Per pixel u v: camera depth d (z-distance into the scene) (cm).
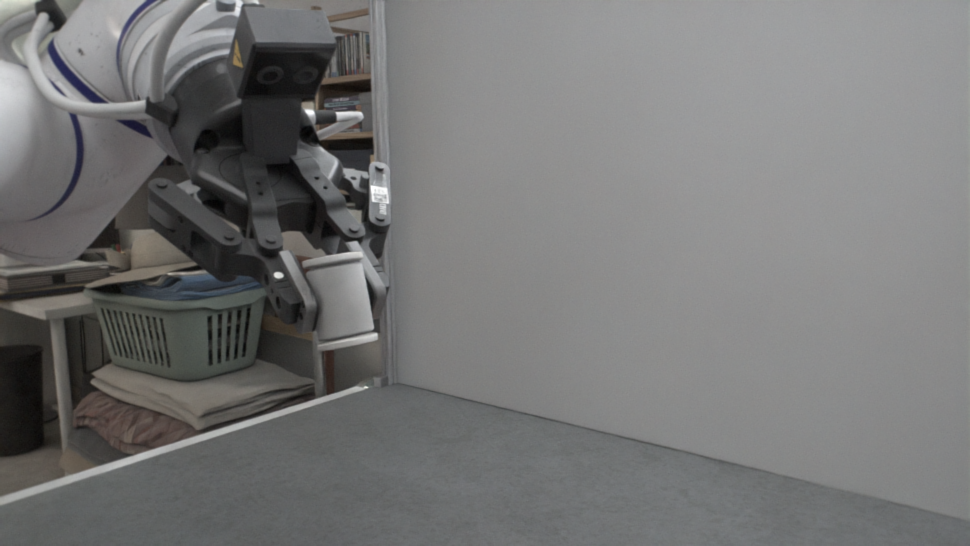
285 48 35.8
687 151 94.0
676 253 96.6
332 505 85.2
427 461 97.3
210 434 109.4
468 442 103.7
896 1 78.1
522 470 94.0
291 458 99.1
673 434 100.0
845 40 81.4
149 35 43.9
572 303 107.5
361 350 245.8
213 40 42.8
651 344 100.4
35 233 52.4
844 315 84.8
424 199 123.1
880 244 81.7
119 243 333.4
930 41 76.6
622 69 98.2
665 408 100.3
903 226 80.1
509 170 111.6
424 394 125.6
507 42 109.0
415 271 126.4
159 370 239.0
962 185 76.4
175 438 217.0
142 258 246.8
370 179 42.8
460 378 122.9
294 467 96.1
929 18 76.5
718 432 96.0
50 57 49.5
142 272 239.4
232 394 223.7
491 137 112.9
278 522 81.4
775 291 89.3
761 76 87.3
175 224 37.6
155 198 37.1
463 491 88.2
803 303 87.5
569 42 102.6
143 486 91.2
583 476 91.9
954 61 75.6
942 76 76.3
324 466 96.2
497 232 114.4
